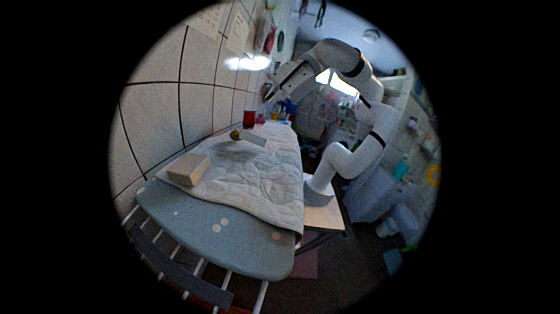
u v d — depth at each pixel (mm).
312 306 308
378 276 397
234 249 104
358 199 1083
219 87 336
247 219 148
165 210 108
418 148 637
